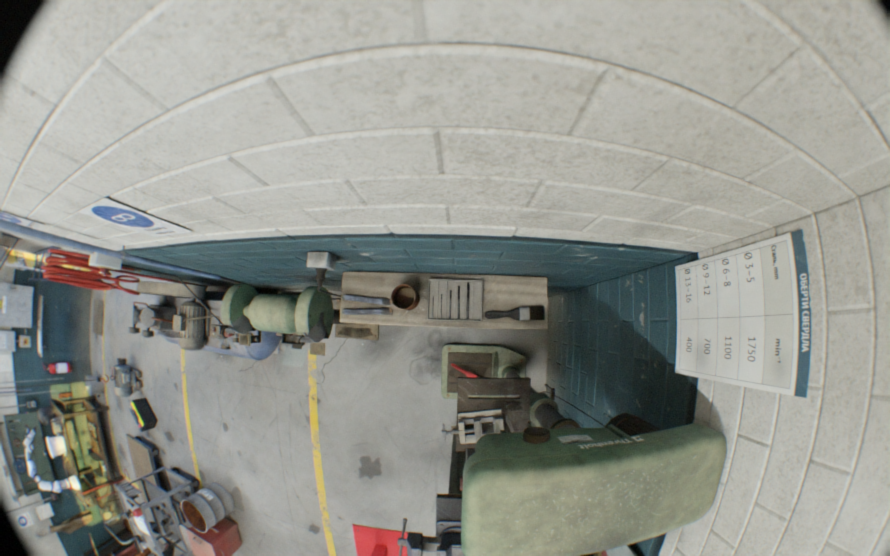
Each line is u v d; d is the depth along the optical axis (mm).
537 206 440
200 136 205
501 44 150
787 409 289
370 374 1985
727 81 125
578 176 329
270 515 1828
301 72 161
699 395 558
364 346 2005
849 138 91
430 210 472
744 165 219
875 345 126
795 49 64
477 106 218
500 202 432
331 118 225
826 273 233
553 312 1914
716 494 407
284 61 147
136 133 158
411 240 659
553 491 396
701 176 270
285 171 314
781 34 62
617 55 140
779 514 221
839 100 69
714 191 298
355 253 803
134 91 108
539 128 243
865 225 145
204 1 73
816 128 112
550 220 499
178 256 779
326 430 1935
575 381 1439
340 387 1973
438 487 1893
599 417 1116
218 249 712
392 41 146
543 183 362
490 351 1949
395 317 1081
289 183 355
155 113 146
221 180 308
